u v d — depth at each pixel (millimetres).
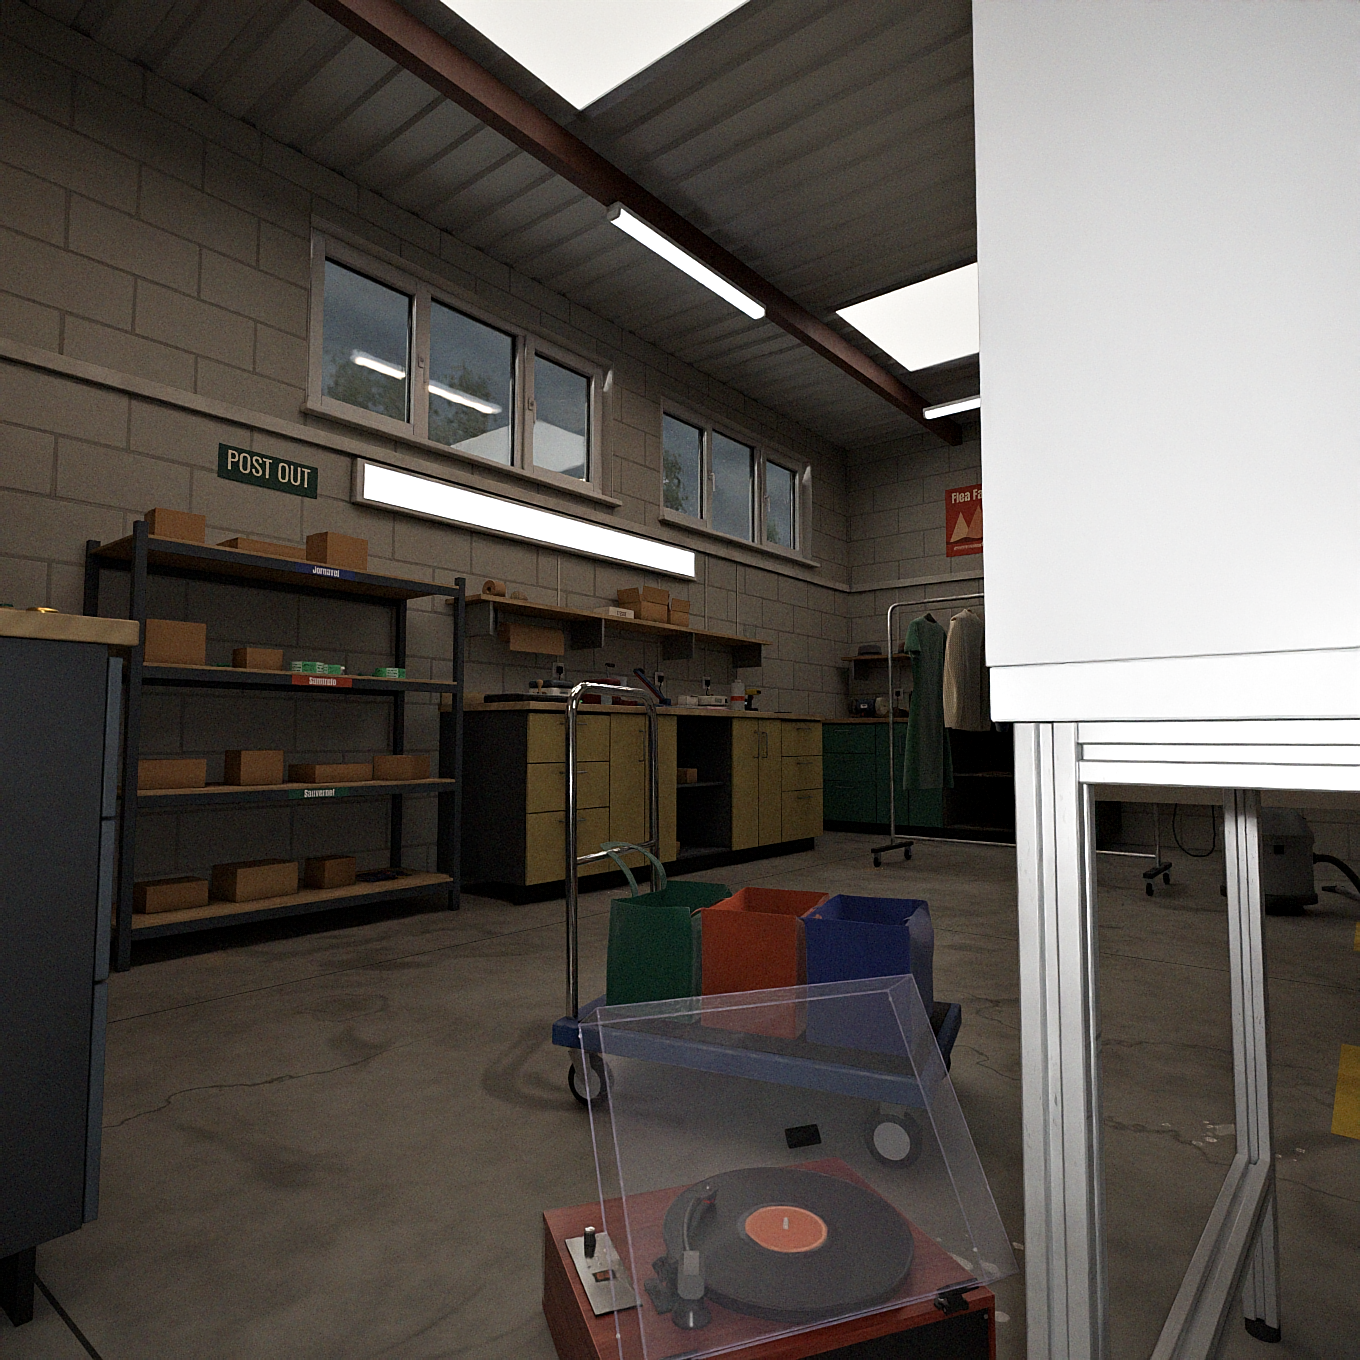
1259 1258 1073
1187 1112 1710
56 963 1125
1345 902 3933
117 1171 1465
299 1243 1258
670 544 5605
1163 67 482
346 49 3215
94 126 3167
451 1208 1353
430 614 4216
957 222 4279
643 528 5431
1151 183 483
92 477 3119
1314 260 432
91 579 3071
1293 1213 1346
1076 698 500
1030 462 518
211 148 3490
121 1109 1709
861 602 7506
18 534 2943
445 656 4274
